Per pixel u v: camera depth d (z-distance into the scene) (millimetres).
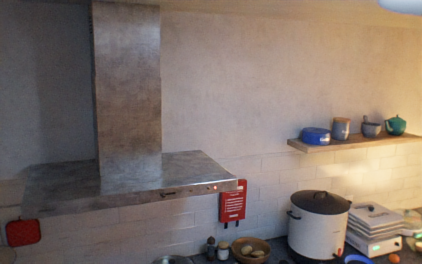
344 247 2395
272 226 2456
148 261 2139
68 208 1380
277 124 2274
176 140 2028
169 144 2017
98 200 1419
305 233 2099
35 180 1557
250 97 2149
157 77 1624
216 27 1957
